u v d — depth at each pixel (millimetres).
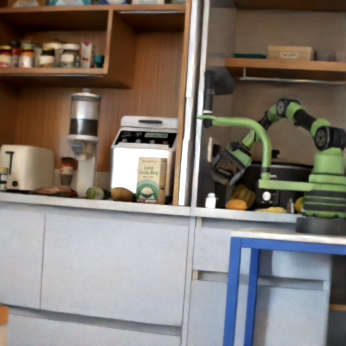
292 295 2381
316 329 2355
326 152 2074
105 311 2536
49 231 2602
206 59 2504
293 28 3022
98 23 3088
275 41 3038
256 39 3059
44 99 3272
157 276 2496
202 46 2497
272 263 2403
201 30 2525
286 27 3030
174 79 3128
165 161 2579
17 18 3061
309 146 2983
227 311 1910
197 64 2492
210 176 2694
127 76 3080
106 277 2541
